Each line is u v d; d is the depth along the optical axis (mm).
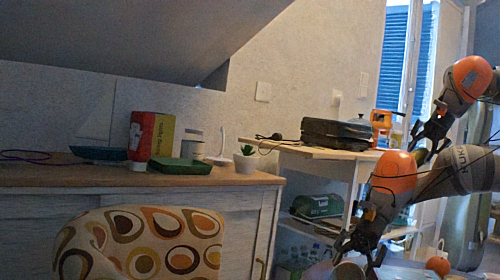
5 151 1131
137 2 1242
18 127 1204
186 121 1606
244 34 1547
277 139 1722
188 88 1590
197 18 1392
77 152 1149
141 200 1084
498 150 5930
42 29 1234
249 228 1361
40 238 944
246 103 1787
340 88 2192
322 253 2298
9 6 1095
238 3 1366
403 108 2763
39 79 1226
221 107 1704
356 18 2209
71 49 1373
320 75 2073
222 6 1362
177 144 1594
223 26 1470
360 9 2223
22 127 1213
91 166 1126
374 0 2301
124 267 891
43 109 1249
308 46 1988
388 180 1098
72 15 1215
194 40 1510
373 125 2133
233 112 1748
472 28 3345
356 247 1084
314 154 1406
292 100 1967
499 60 4663
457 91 1203
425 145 3020
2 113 1166
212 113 1680
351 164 1584
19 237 909
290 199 2055
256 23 1497
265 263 1425
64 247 630
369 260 1045
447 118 1228
